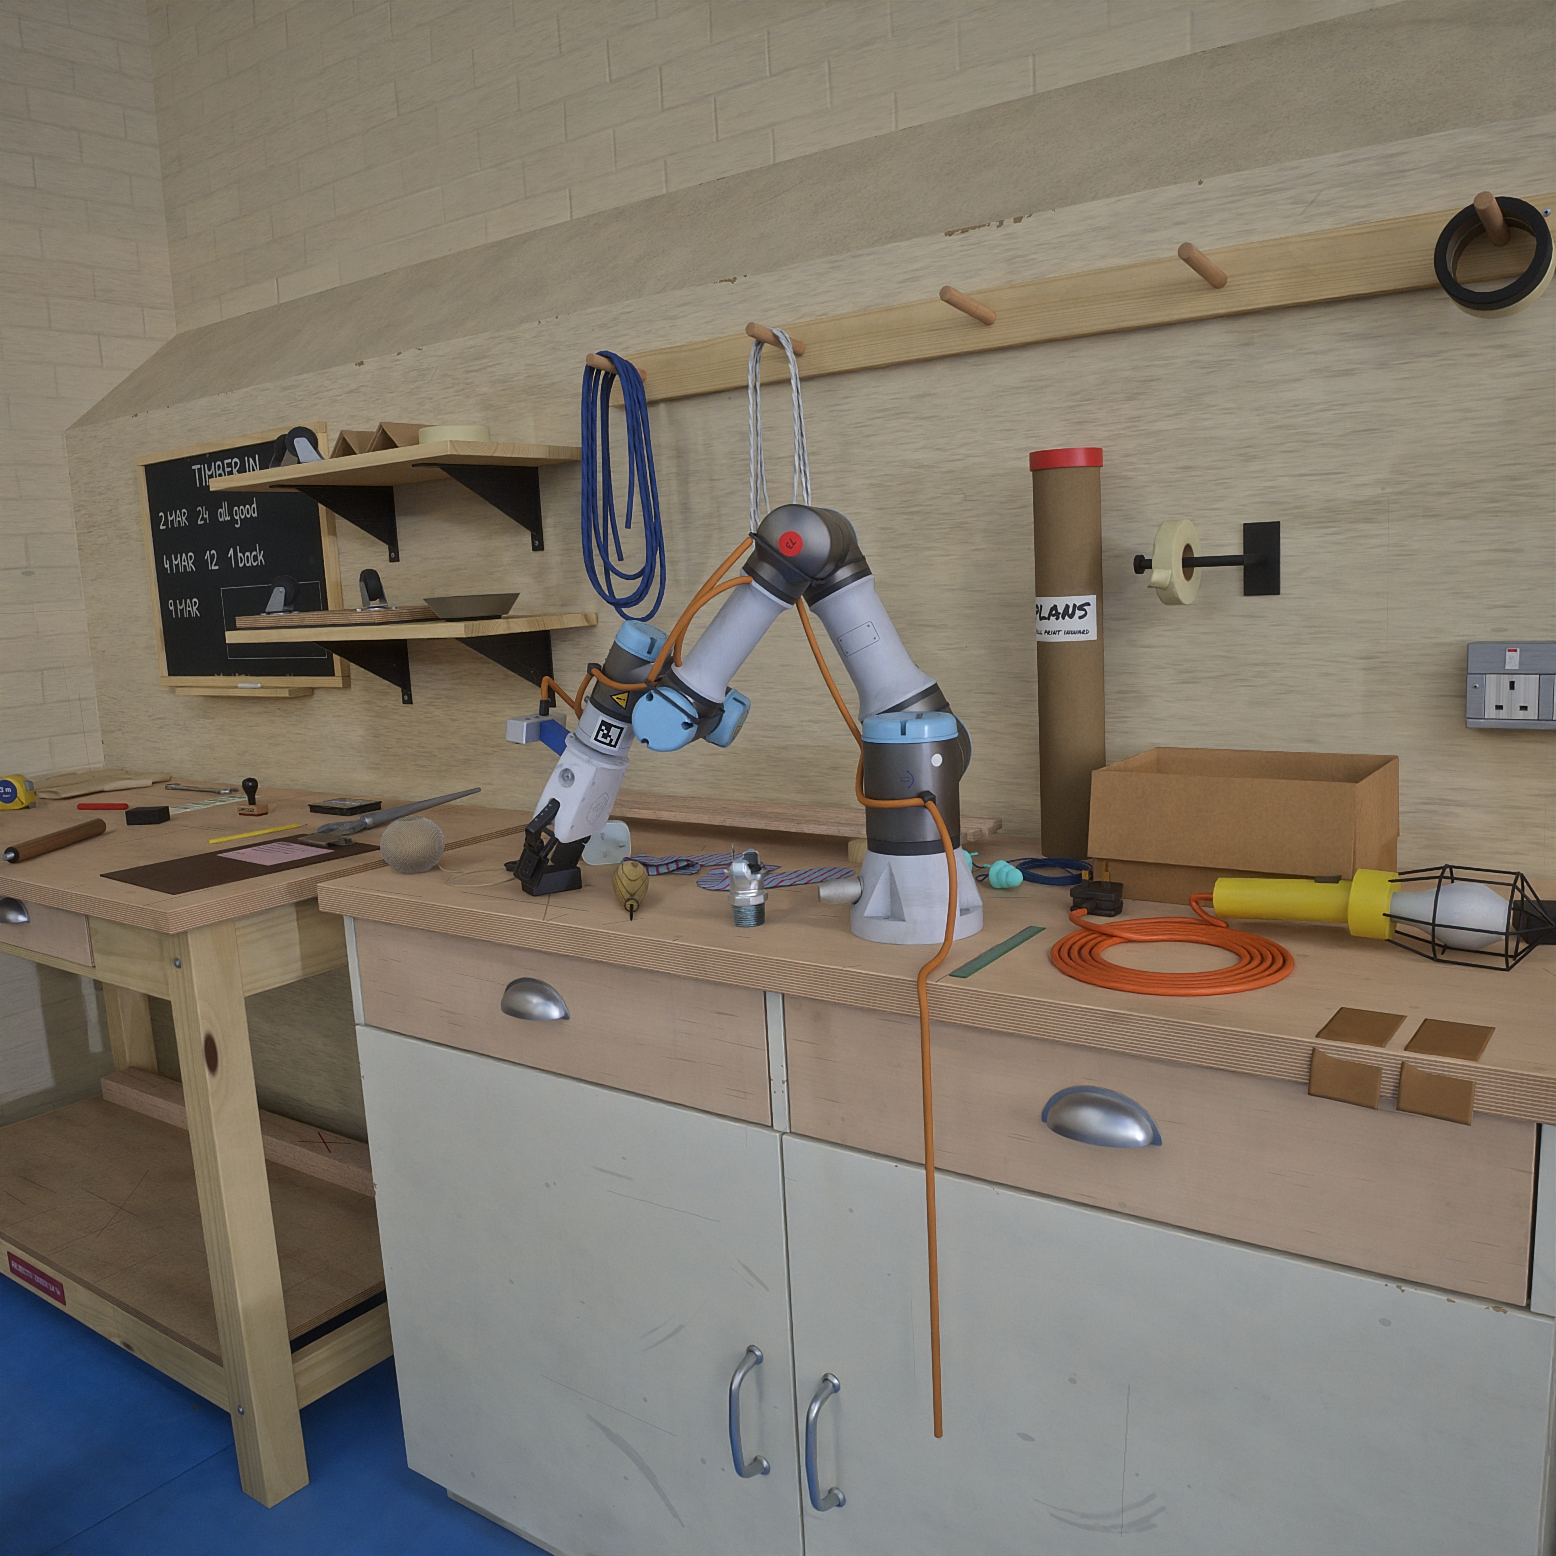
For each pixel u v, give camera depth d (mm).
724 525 1902
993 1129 1148
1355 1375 989
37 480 2907
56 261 2910
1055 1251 1128
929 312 1637
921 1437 1245
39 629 2929
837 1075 1239
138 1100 2773
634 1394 1477
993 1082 1140
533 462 2018
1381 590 1403
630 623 1437
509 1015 1460
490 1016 1521
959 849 1272
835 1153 1252
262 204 2883
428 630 1903
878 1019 1201
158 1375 2162
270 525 2519
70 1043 3030
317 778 2575
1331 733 1457
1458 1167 925
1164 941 1207
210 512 2631
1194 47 1705
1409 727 1408
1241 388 1455
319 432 2382
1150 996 1060
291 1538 1766
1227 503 1484
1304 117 1446
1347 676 1437
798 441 1701
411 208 2608
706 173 2185
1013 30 1843
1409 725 1408
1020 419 1613
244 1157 1774
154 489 2740
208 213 3004
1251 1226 1023
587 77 2299
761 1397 1361
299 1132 2515
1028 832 1695
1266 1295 1022
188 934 1696
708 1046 1329
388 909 1559
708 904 1435
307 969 1855
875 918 1255
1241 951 1143
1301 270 1378
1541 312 1275
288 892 1755
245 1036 1768
